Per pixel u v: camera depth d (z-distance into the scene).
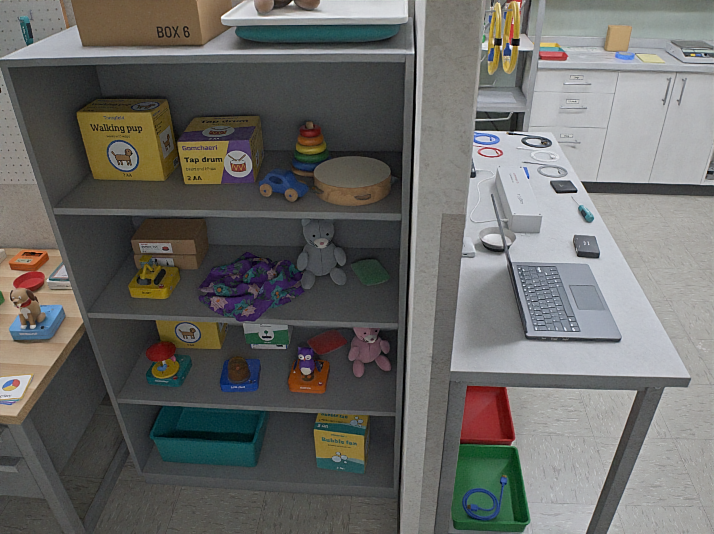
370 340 1.832
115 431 2.299
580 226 1.790
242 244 1.925
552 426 2.285
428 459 1.328
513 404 2.388
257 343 1.971
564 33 3.771
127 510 1.999
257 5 1.269
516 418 2.325
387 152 1.706
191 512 1.993
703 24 3.665
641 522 1.922
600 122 3.663
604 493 1.539
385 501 2.021
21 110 1.311
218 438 2.135
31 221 1.950
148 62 1.230
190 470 2.020
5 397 1.407
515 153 2.278
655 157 3.759
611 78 3.509
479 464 1.926
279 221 1.868
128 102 1.542
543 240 1.723
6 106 1.703
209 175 1.533
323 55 1.197
